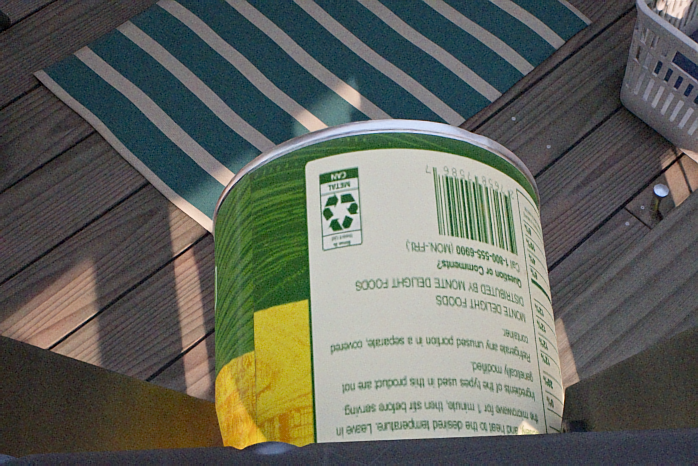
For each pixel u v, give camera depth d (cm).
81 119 149.1
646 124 157.3
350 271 14.6
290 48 157.7
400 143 15.3
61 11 157.6
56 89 150.2
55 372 8.3
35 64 152.7
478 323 14.6
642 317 45.7
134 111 149.8
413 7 163.6
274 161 15.9
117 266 138.9
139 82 152.4
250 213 16.1
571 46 163.1
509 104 157.2
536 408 14.9
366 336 14.2
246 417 15.1
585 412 13.3
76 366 8.9
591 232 148.0
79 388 8.9
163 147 147.5
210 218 142.8
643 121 157.5
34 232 140.1
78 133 148.0
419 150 15.3
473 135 15.9
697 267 47.1
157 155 146.8
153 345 134.1
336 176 15.2
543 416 15.0
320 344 14.4
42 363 8.0
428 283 14.5
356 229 14.8
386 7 163.1
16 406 7.4
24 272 137.3
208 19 158.8
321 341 14.4
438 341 14.2
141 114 149.6
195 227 142.6
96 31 156.5
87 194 143.5
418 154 15.3
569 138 154.9
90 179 144.6
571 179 151.5
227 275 16.6
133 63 153.8
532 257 16.2
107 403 9.7
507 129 154.7
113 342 133.8
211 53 156.1
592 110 157.7
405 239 14.7
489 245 15.3
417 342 14.2
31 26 155.9
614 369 11.4
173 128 149.0
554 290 142.9
